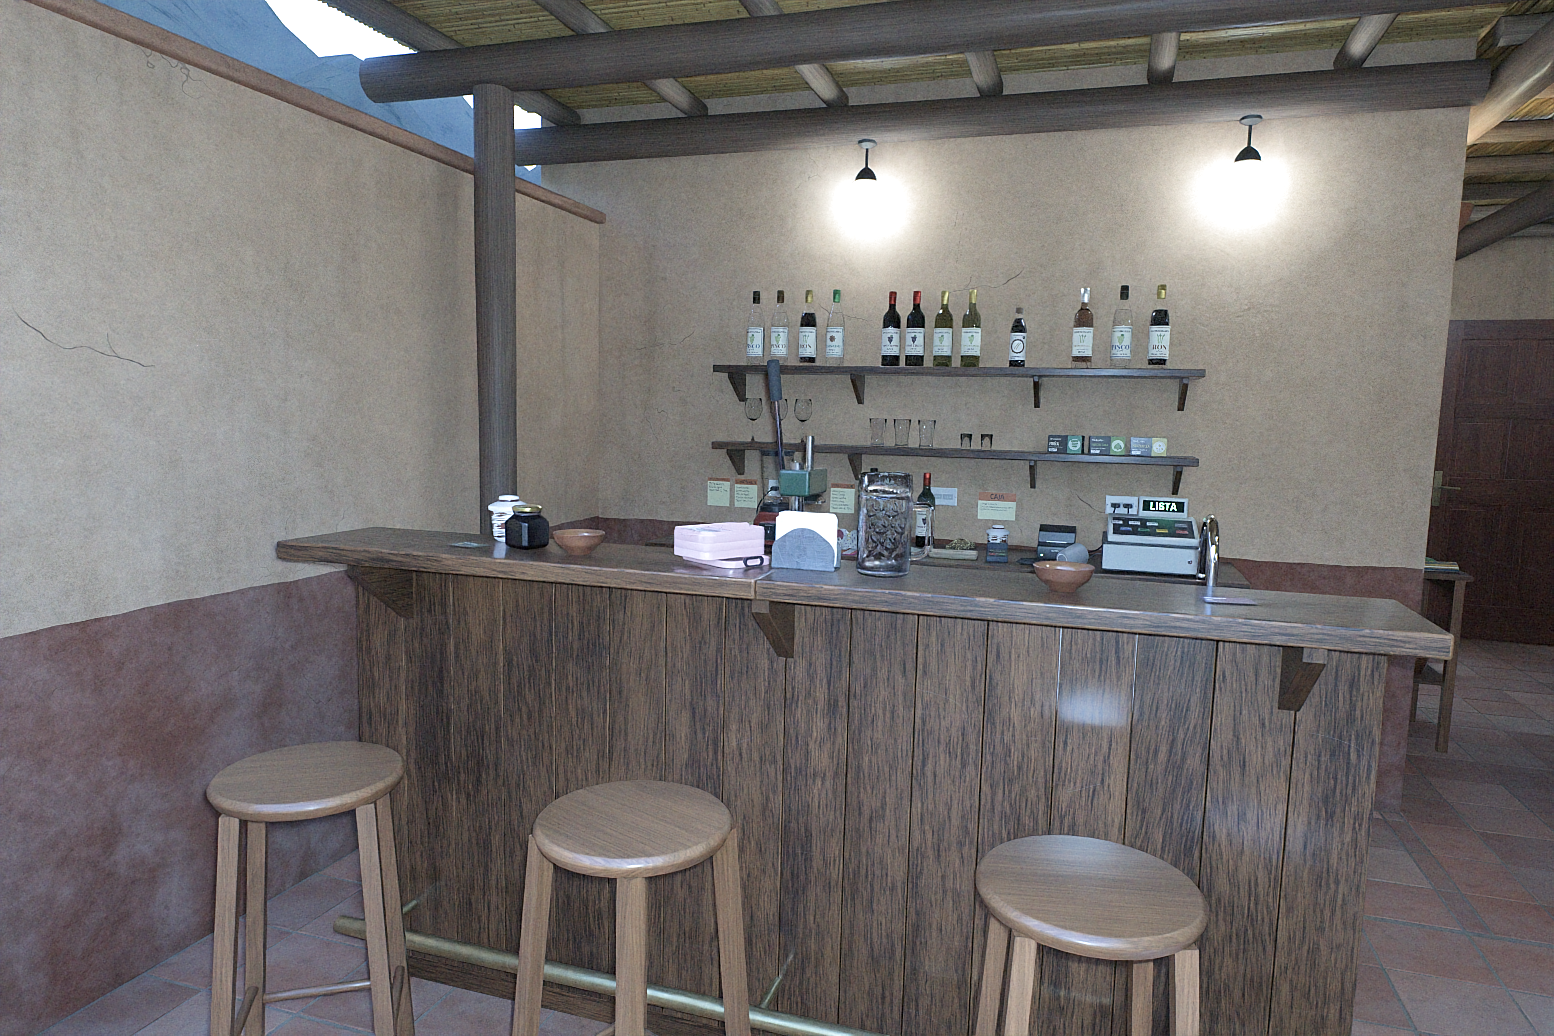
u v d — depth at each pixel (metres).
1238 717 1.762
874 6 2.865
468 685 2.272
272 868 2.784
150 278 2.326
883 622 1.948
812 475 2.147
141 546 2.344
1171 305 3.664
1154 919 1.306
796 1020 1.939
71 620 2.193
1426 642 1.476
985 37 2.787
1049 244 3.776
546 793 2.236
